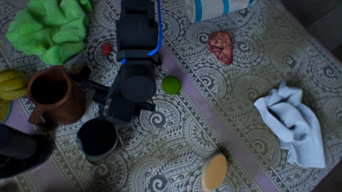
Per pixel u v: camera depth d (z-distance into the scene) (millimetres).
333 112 859
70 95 582
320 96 875
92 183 674
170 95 799
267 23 968
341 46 1687
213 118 790
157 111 777
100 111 540
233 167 740
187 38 892
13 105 722
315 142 763
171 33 892
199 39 896
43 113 617
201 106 800
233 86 844
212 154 746
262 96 843
